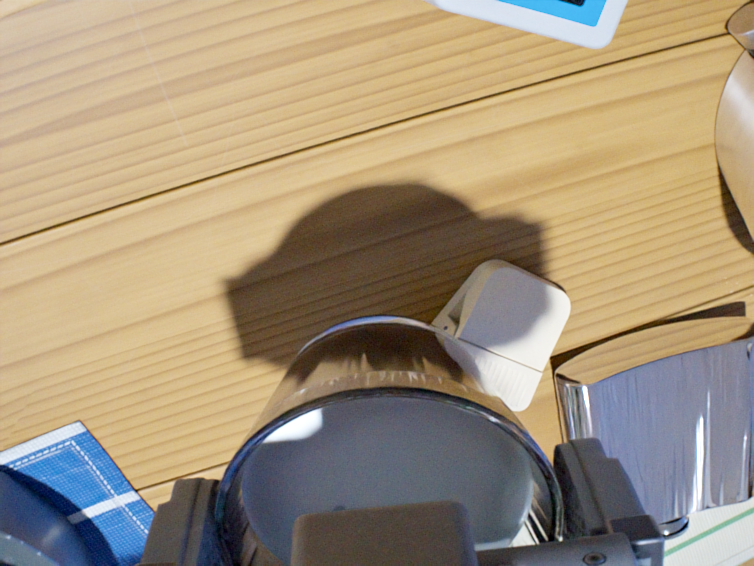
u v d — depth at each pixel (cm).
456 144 39.8
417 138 39.3
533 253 43.2
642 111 41.2
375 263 41.5
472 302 41.8
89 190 36.8
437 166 40.1
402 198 40.3
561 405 44.9
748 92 39.7
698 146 42.8
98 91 35.1
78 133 35.6
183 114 36.3
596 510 23.1
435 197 40.7
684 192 43.8
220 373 42.1
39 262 37.6
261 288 40.7
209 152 37.3
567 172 41.7
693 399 45.7
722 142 41.6
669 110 41.6
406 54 37.4
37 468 41.8
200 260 39.4
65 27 33.6
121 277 38.8
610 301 45.6
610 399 44.3
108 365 40.5
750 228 39.7
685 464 47.9
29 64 33.9
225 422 43.3
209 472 44.4
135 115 35.9
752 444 47.7
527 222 42.4
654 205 43.7
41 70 34.1
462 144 39.9
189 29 34.9
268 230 39.5
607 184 42.5
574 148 41.3
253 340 41.7
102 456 42.3
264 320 41.4
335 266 41.0
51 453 41.6
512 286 42.4
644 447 46.6
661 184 43.2
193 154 37.2
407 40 37.2
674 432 46.6
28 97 34.5
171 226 38.4
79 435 41.5
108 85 35.1
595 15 36.0
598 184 42.4
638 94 40.8
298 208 39.4
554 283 44.3
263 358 42.3
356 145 38.7
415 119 38.9
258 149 37.8
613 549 20.5
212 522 24.9
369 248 41.0
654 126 41.7
